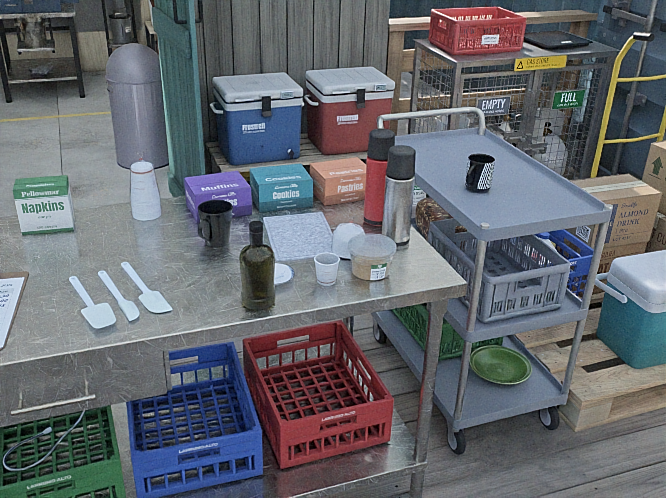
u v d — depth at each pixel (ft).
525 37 12.739
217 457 6.278
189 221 6.555
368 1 12.306
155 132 14.451
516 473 7.733
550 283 7.367
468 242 8.385
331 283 5.644
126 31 19.644
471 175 7.285
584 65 12.339
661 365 8.697
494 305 7.545
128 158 14.608
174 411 7.289
